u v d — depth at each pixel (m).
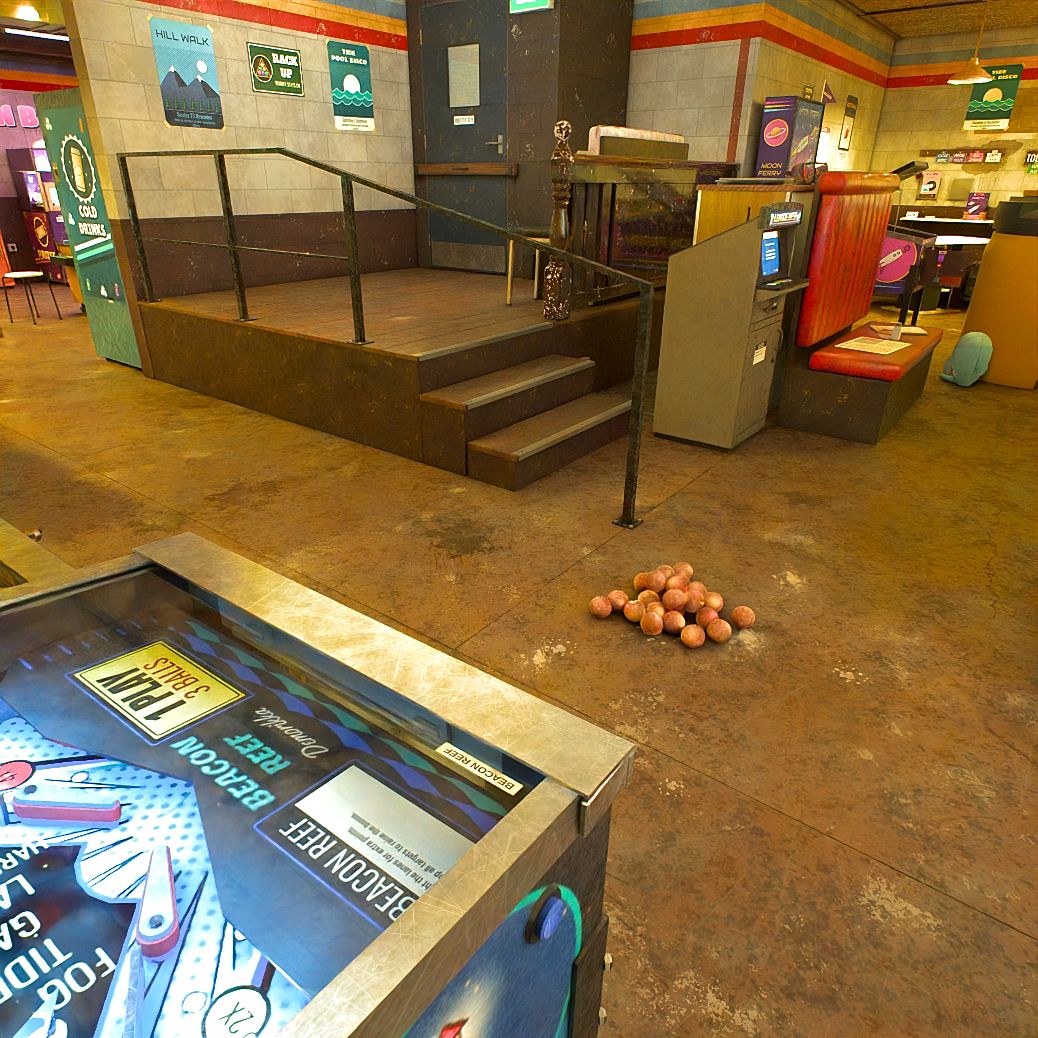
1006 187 7.776
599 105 5.738
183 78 4.641
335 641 0.622
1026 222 4.685
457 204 6.196
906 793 1.666
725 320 3.490
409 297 5.008
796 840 1.545
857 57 7.097
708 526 2.944
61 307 7.735
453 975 0.387
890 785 1.687
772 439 3.939
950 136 7.921
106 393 4.687
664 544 2.796
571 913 0.528
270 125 5.195
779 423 4.136
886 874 1.471
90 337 6.309
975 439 3.962
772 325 3.699
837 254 3.811
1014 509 3.117
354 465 3.542
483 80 5.630
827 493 3.263
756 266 3.314
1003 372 4.995
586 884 0.539
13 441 3.830
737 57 5.410
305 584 2.504
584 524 2.953
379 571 2.590
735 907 1.402
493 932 0.419
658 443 3.867
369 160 5.960
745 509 3.098
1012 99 7.501
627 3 5.669
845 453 3.744
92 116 4.349
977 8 6.519
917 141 8.118
